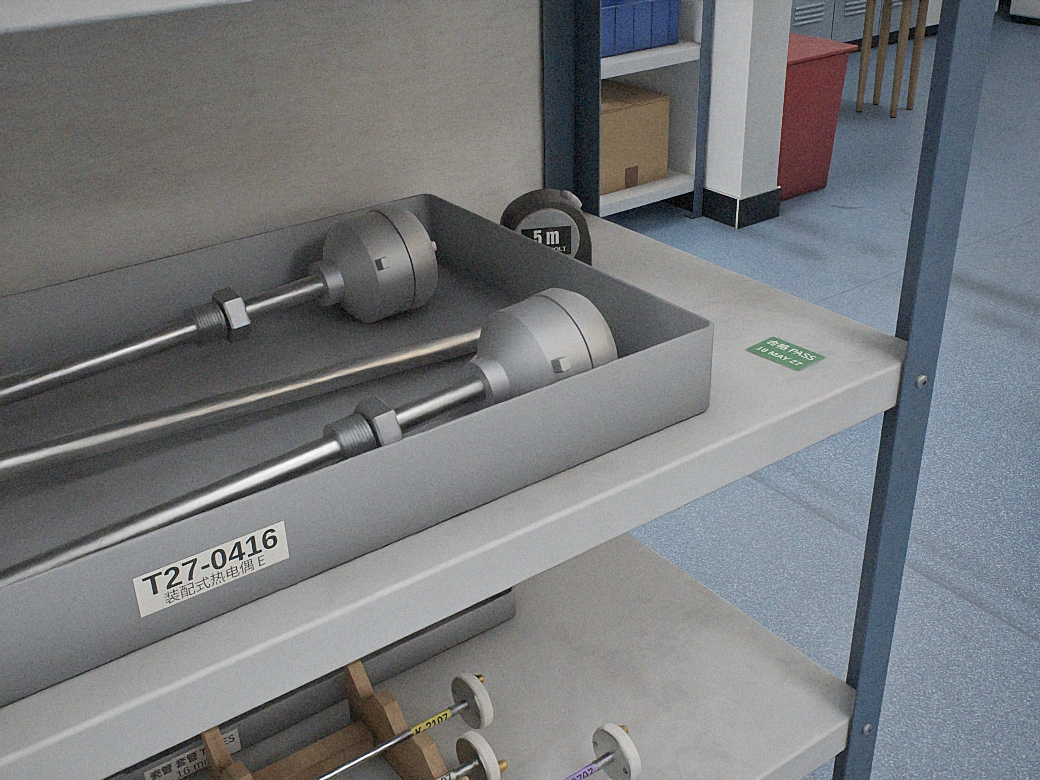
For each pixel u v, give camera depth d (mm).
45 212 801
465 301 882
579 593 1080
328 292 812
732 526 2032
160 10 407
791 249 3188
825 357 788
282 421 724
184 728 532
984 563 1919
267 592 571
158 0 405
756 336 820
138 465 682
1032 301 2838
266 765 902
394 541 609
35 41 757
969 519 2031
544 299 686
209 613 555
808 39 3539
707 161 3372
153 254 858
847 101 4567
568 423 653
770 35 3138
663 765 891
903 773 1525
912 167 3802
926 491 2113
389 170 952
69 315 797
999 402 2397
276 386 708
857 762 959
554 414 644
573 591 1083
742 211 3321
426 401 653
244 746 915
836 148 4013
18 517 637
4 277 801
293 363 796
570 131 1044
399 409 646
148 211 844
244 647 541
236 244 851
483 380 668
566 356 663
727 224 3368
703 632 1027
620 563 1119
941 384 2474
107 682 522
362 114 918
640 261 952
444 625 999
